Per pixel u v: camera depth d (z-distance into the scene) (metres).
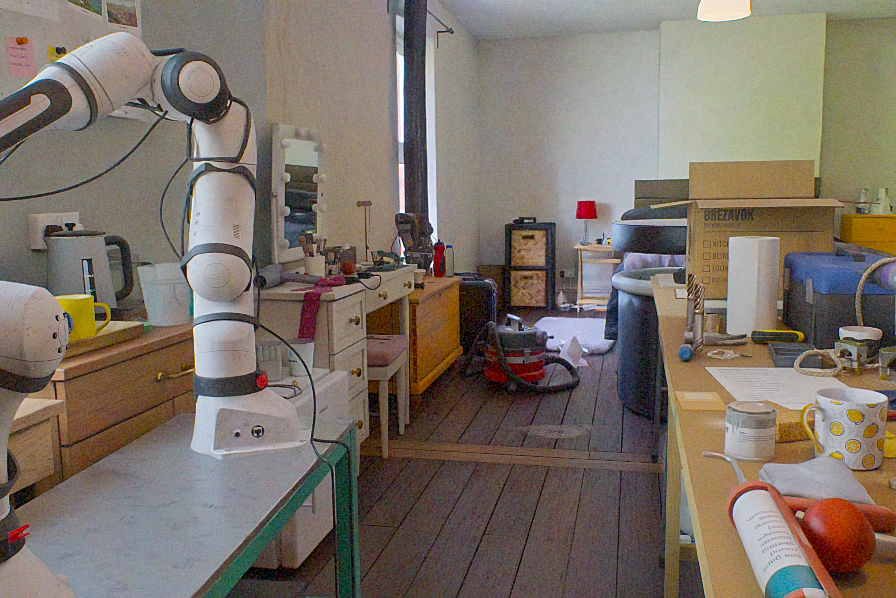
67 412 1.477
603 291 7.638
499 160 7.709
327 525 2.497
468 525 2.661
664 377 3.756
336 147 4.015
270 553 2.286
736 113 6.855
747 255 1.857
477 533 2.599
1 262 1.891
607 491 2.942
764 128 6.824
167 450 1.512
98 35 2.208
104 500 1.269
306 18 3.624
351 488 1.557
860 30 6.900
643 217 6.576
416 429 3.739
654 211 6.579
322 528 2.457
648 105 7.352
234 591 1.582
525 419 3.875
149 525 1.171
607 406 4.083
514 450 3.419
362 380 3.069
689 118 6.942
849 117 7.008
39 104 1.225
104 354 1.578
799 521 0.778
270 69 3.273
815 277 1.720
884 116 6.948
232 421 1.481
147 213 2.458
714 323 1.934
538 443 3.509
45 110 1.228
